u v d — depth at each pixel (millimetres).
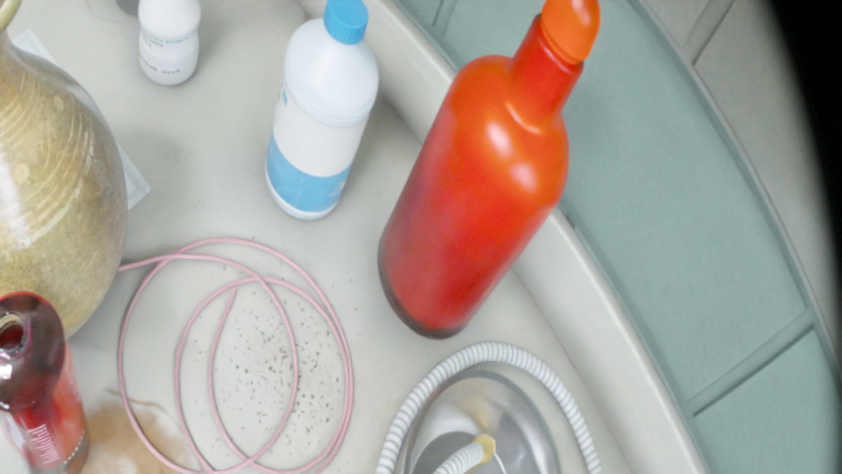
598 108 414
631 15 335
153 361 561
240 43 655
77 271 449
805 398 295
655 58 333
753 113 263
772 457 351
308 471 537
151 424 546
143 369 559
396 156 621
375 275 584
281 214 599
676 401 462
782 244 280
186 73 628
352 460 540
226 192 604
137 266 584
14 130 380
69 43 654
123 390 550
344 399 553
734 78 268
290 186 563
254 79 642
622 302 487
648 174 393
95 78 640
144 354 562
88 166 429
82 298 470
